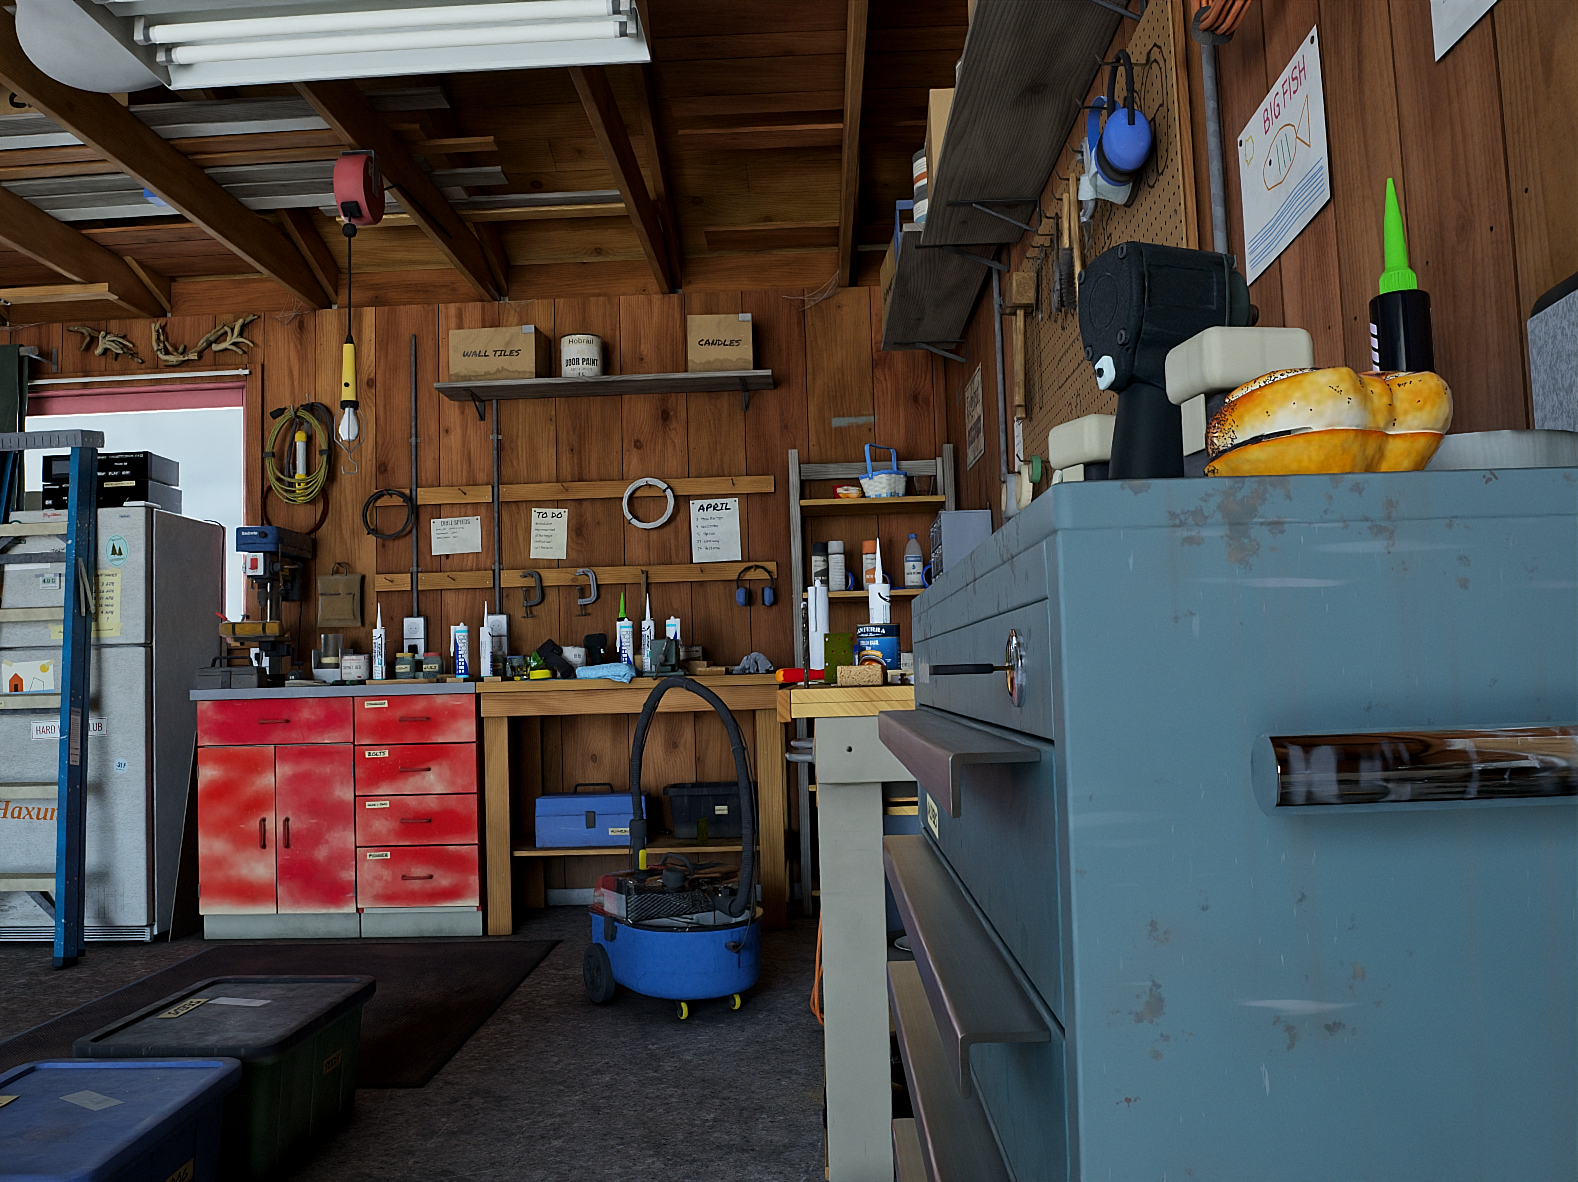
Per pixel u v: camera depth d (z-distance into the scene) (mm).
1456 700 417
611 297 5366
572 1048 3159
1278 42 1464
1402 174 1171
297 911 4615
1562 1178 406
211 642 5117
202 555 5063
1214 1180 409
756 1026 3318
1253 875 415
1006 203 3035
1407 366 997
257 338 5400
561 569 5279
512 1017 3470
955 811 468
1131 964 415
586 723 5258
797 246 5362
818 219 5291
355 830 4638
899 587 5044
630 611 5281
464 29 2993
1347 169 1292
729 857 5207
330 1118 2579
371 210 3797
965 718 727
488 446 5342
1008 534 530
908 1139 980
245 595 5329
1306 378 455
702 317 5092
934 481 5279
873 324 5327
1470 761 359
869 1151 1699
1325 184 1339
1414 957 412
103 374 5391
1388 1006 411
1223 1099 411
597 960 3614
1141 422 684
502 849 4648
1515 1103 408
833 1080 1706
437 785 4629
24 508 5231
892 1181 1696
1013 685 503
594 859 5222
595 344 5148
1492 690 417
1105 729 419
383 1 2962
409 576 5295
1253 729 418
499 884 4640
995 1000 508
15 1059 3105
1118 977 414
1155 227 1930
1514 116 974
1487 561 419
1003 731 570
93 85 3199
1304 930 414
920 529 5268
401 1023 3409
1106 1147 411
